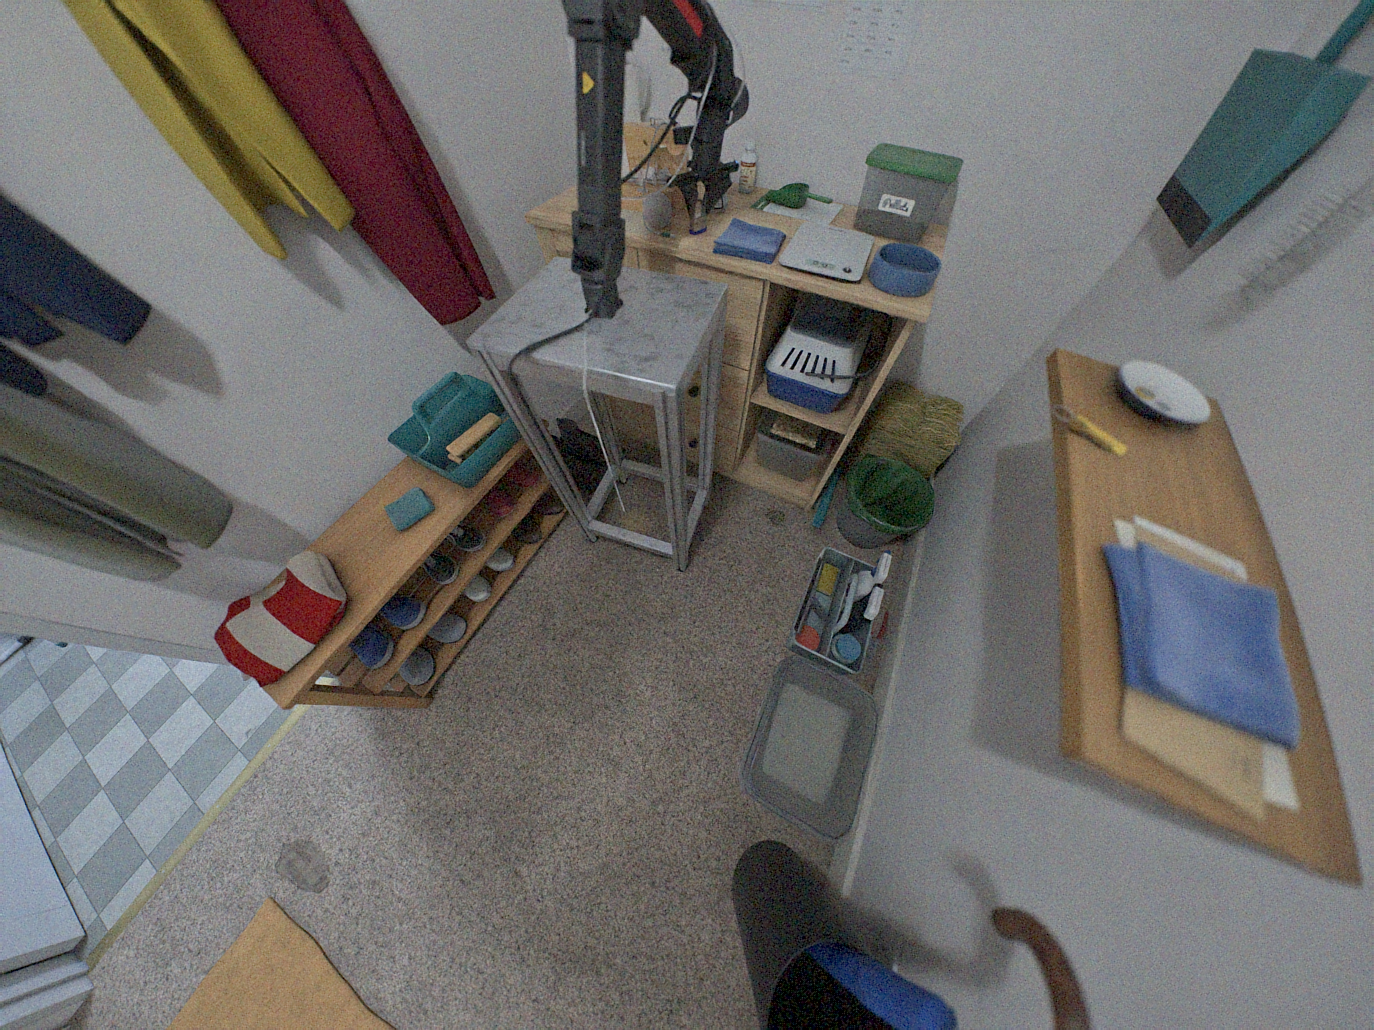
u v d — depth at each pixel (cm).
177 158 47.6
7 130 34.8
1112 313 70.8
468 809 92.5
